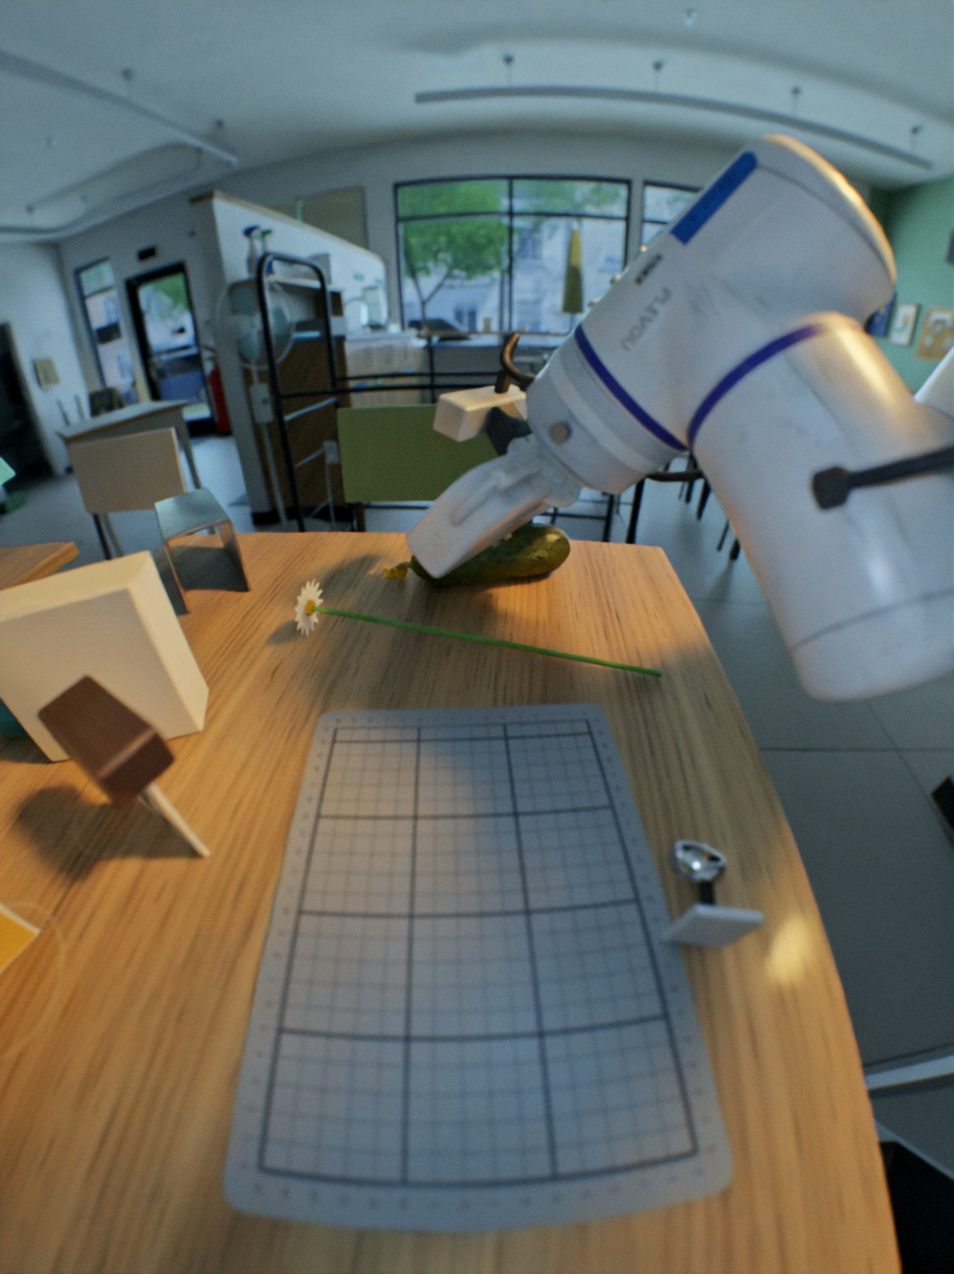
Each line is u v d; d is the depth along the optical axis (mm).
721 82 1689
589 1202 88
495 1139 107
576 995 145
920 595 109
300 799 222
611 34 1440
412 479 830
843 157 2133
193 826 209
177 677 238
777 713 1213
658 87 1910
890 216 2478
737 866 183
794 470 138
